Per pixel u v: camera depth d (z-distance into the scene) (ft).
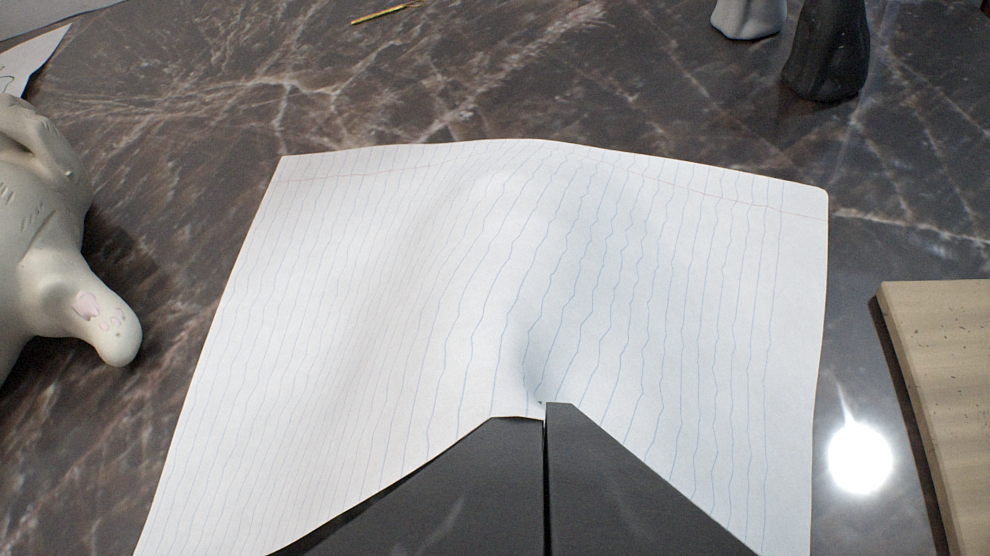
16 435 0.743
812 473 0.590
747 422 0.572
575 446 0.298
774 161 0.885
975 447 0.541
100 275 0.926
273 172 1.023
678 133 0.950
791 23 1.138
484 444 0.296
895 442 0.593
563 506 0.226
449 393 0.406
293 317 0.800
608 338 0.539
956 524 0.500
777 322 0.697
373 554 0.182
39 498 0.676
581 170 0.822
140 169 1.103
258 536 0.535
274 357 0.761
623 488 0.245
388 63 1.200
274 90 1.202
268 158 1.051
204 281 0.880
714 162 0.898
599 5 1.251
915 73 0.999
